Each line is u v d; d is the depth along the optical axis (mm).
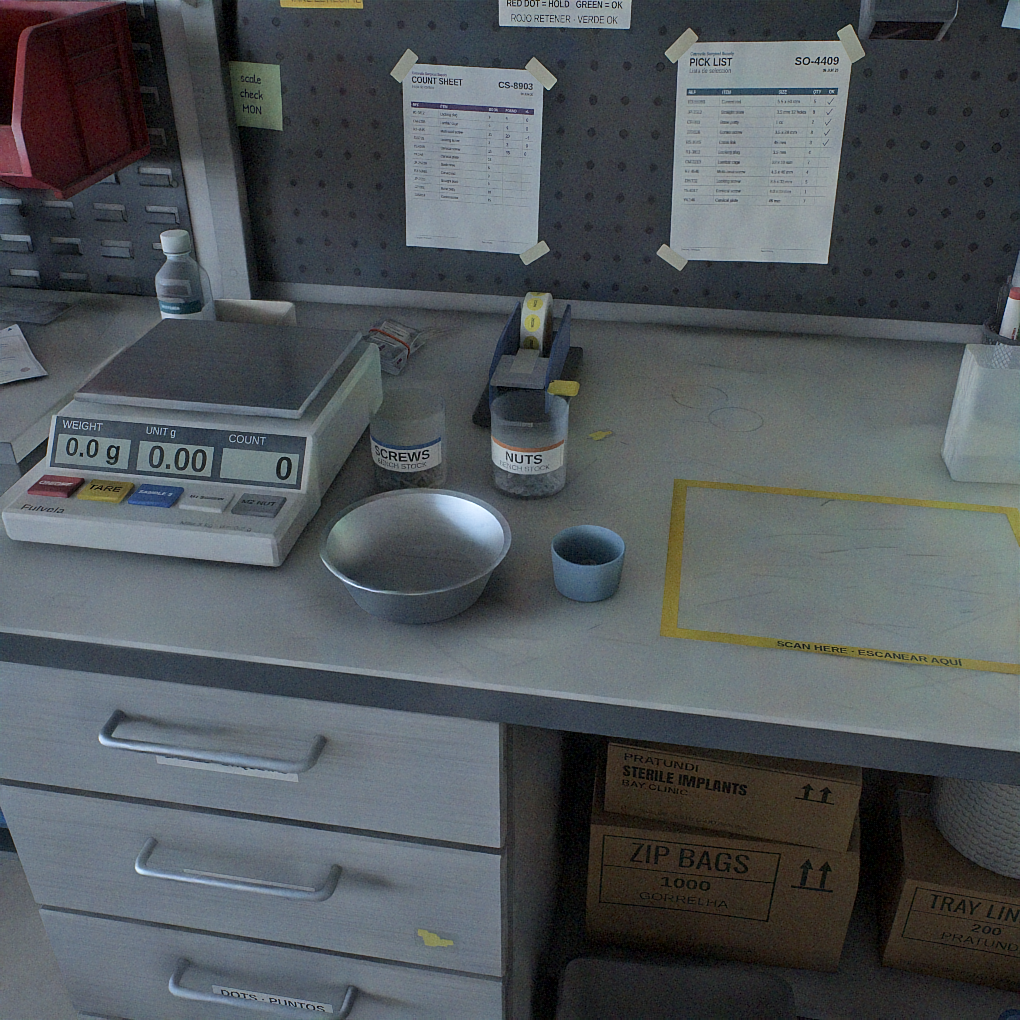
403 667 812
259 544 897
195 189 1417
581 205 1316
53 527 927
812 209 1268
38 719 937
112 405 1009
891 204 1251
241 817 965
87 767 959
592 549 914
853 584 901
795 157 1241
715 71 1208
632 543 955
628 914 1429
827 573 915
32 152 1151
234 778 932
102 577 913
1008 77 1160
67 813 1000
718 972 1293
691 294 1350
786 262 1308
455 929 988
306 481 954
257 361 1058
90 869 1039
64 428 992
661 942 1450
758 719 766
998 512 995
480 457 1090
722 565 926
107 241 1480
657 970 1304
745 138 1239
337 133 1322
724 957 1447
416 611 838
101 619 863
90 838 1013
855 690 788
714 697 782
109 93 1288
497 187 1320
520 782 947
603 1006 1346
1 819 1524
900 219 1258
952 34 1149
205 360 1060
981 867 1362
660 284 1350
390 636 844
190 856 1001
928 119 1197
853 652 824
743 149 1246
